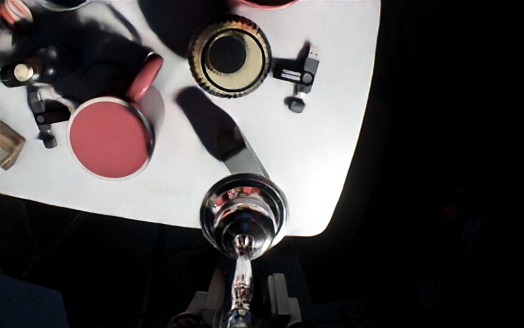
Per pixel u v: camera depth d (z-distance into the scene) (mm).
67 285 2018
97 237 1802
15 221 1903
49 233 1872
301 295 1689
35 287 1004
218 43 288
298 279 1649
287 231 366
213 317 93
